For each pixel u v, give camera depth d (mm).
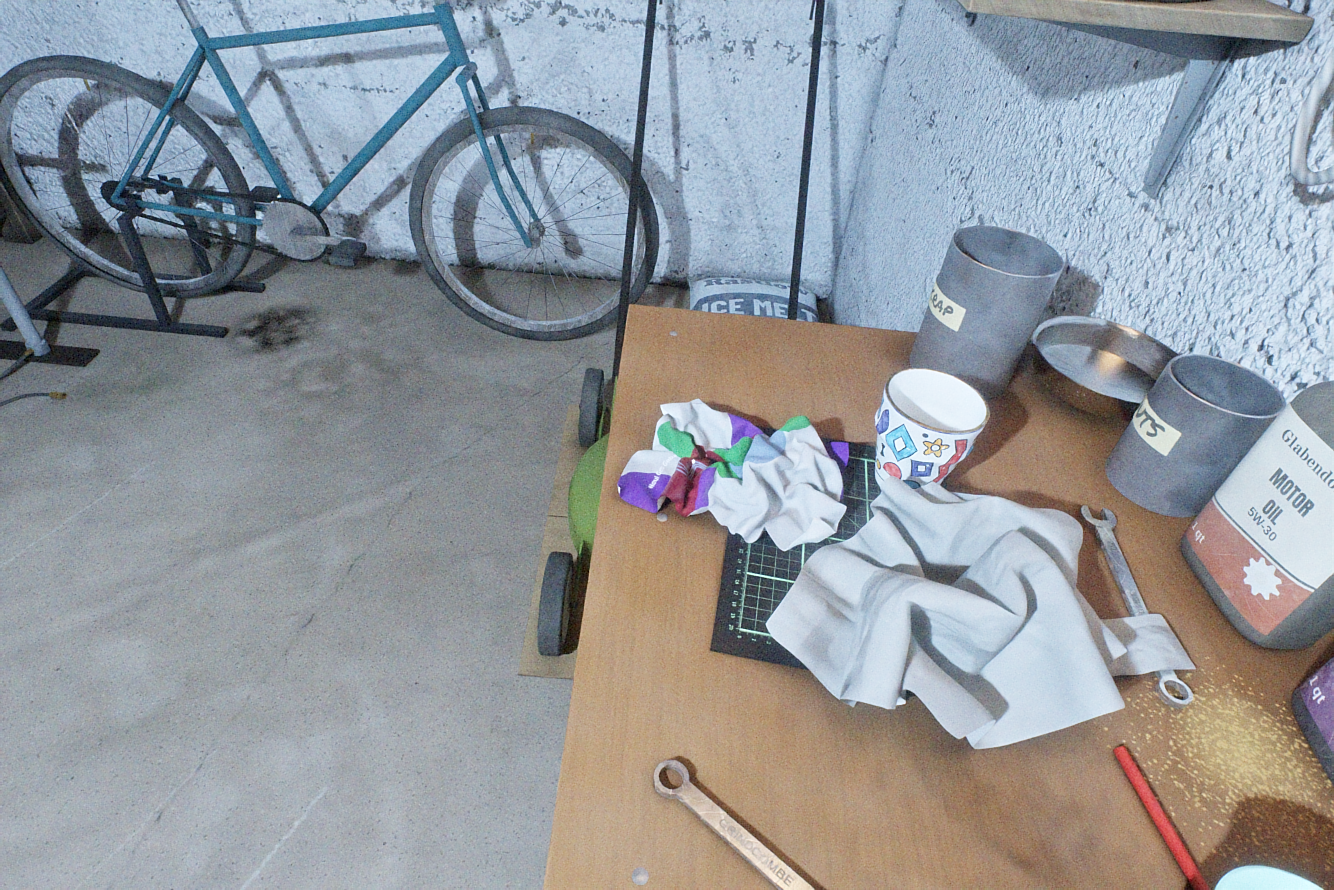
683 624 525
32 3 2057
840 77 2081
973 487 654
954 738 477
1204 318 774
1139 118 916
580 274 2510
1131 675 523
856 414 718
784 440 616
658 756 453
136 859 1133
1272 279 698
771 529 575
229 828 1174
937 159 1582
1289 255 682
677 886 400
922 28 1787
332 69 2128
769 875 403
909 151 1776
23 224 2356
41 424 1801
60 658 1362
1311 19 672
